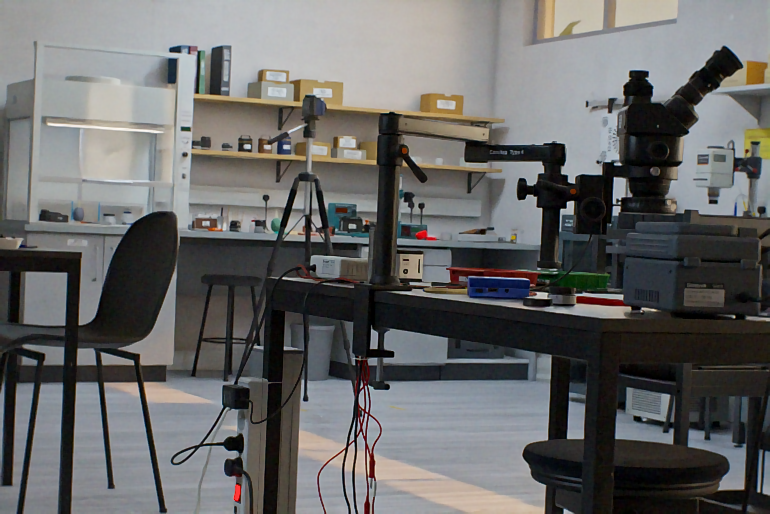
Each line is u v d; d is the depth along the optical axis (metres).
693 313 2.154
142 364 8.214
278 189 9.293
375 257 2.660
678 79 8.285
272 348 3.011
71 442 4.403
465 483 5.420
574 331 2.113
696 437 6.965
